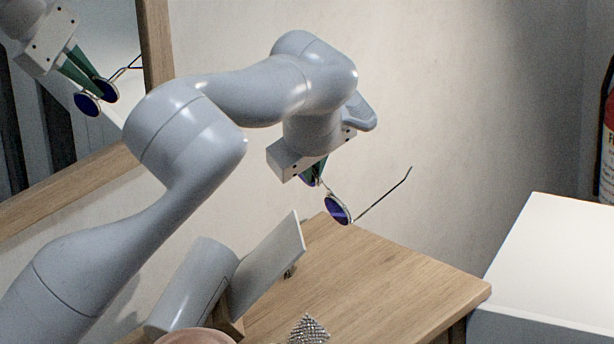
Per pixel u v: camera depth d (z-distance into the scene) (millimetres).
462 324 2296
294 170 1954
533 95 2868
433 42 2574
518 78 2809
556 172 3037
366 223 2623
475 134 2770
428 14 2536
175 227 1519
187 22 2137
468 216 2854
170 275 2306
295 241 2158
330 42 2378
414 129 2625
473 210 2859
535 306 2258
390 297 2268
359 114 1908
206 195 1503
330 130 1863
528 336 2248
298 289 2307
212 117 1478
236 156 1482
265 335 2219
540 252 2372
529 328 2239
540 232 2418
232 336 2195
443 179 2747
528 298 2276
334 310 2254
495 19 2685
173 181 1480
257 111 1615
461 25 2616
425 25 2541
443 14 2566
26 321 1544
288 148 1938
